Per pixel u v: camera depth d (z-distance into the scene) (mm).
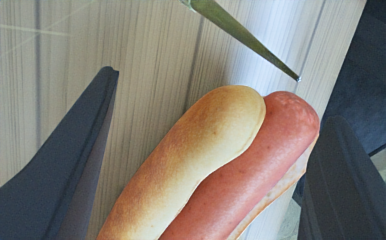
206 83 169
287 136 142
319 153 90
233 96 143
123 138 164
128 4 137
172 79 160
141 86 156
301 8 171
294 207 1799
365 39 774
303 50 184
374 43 764
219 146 140
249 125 139
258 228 243
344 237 74
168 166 148
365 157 79
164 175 148
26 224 54
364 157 79
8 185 58
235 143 139
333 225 78
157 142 173
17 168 150
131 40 144
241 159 148
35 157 63
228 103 141
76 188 61
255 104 141
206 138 141
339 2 179
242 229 175
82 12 131
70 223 63
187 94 167
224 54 165
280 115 142
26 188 58
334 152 83
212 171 142
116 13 136
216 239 159
